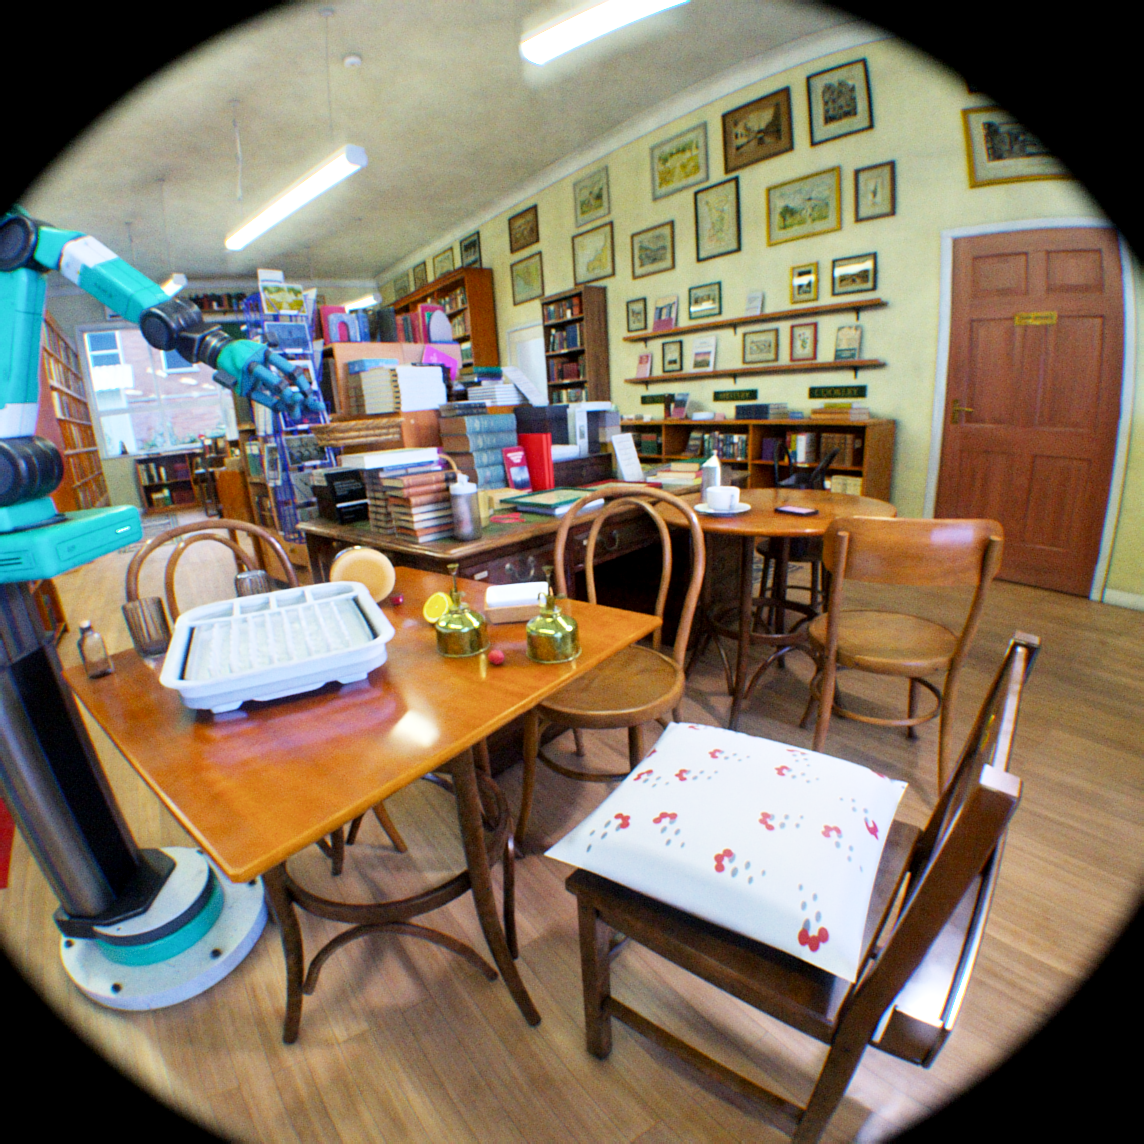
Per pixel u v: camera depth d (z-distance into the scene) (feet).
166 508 26.881
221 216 18.533
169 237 19.726
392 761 2.101
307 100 11.771
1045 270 8.473
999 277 9.132
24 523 2.873
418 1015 3.359
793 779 2.599
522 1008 3.258
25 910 3.990
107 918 3.470
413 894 4.354
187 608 11.791
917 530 4.038
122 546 3.363
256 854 1.647
